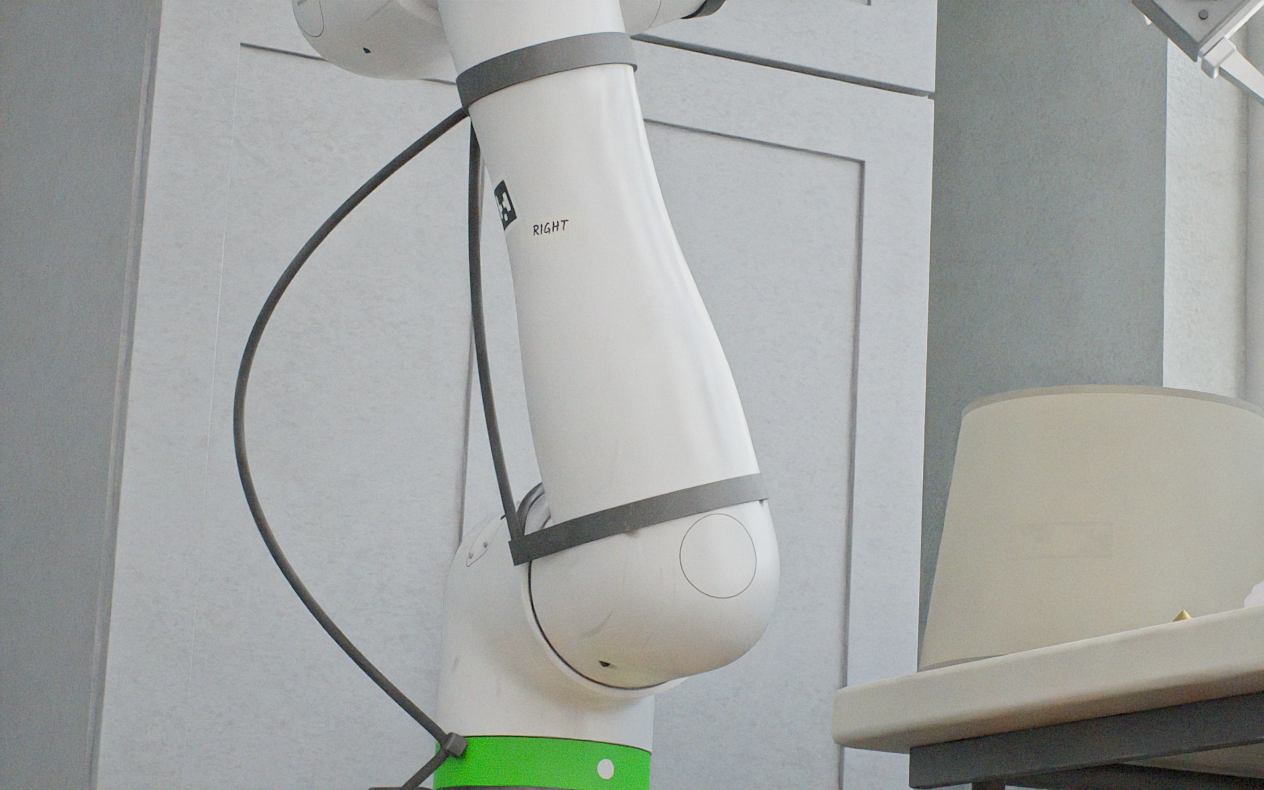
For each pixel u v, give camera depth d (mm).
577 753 2045
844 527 3032
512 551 2004
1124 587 2313
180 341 2779
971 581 2374
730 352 3012
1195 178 3329
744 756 2948
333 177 2872
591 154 1938
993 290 3585
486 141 1964
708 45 3050
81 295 2928
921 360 3091
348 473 2831
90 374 2867
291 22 2873
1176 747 2166
